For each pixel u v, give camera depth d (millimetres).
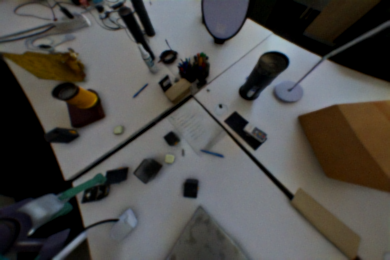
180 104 1448
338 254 409
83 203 477
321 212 431
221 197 469
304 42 1646
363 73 636
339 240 409
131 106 618
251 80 491
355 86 590
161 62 716
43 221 238
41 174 516
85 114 576
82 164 529
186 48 766
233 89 635
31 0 941
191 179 493
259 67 420
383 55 583
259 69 425
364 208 436
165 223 453
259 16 1123
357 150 381
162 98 624
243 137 538
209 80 665
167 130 584
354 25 882
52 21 814
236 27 624
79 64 694
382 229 420
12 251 212
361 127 385
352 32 892
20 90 729
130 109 612
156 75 683
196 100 650
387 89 575
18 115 1522
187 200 473
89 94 546
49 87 690
